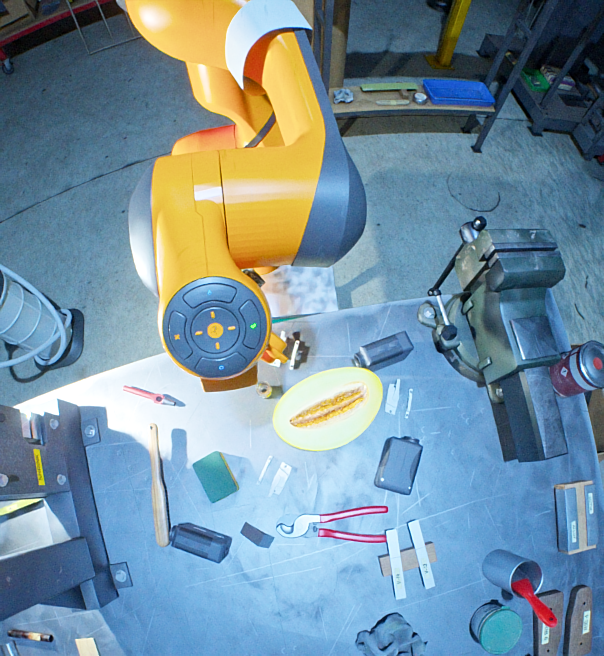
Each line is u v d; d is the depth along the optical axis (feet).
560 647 2.447
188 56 0.623
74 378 5.180
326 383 2.204
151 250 0.672
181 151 1.511
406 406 2.446
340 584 2.427
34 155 5.202
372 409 2.206
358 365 2.316
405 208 5.288
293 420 2.203
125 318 5.202
